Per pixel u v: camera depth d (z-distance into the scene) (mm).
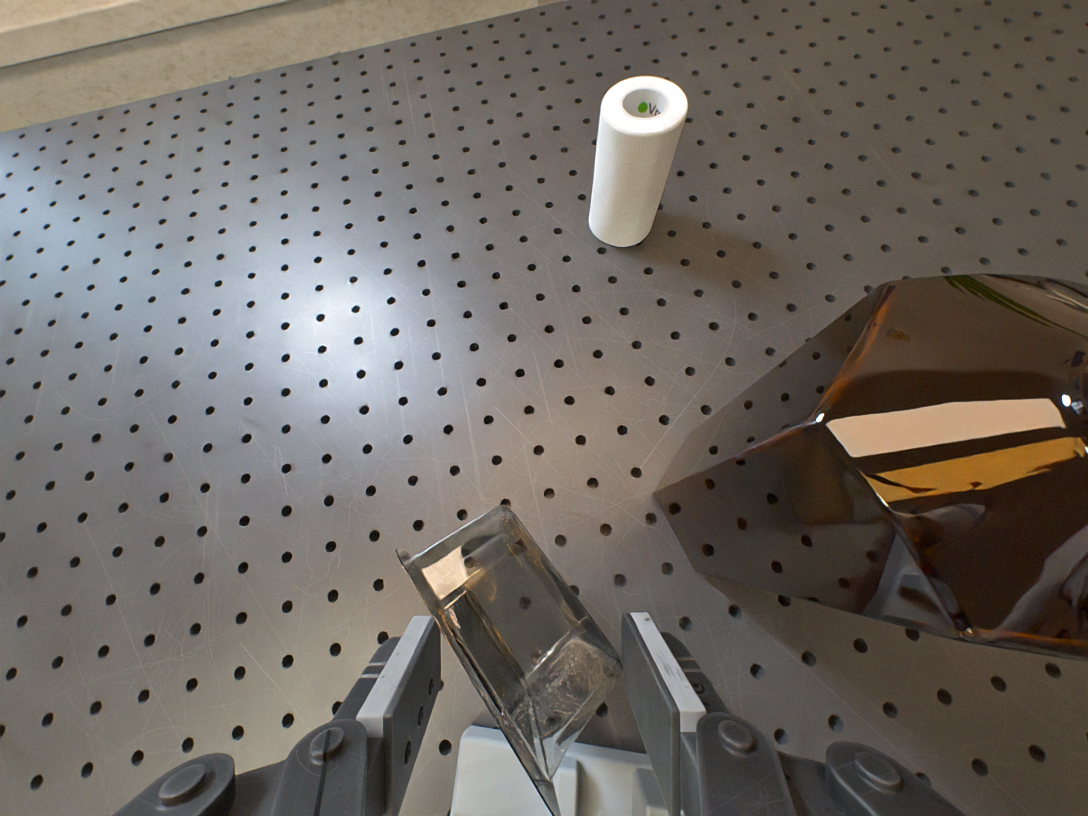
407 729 77
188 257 275
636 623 97
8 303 274
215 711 180
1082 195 237
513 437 213
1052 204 236
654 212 232
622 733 165
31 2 409
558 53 320
